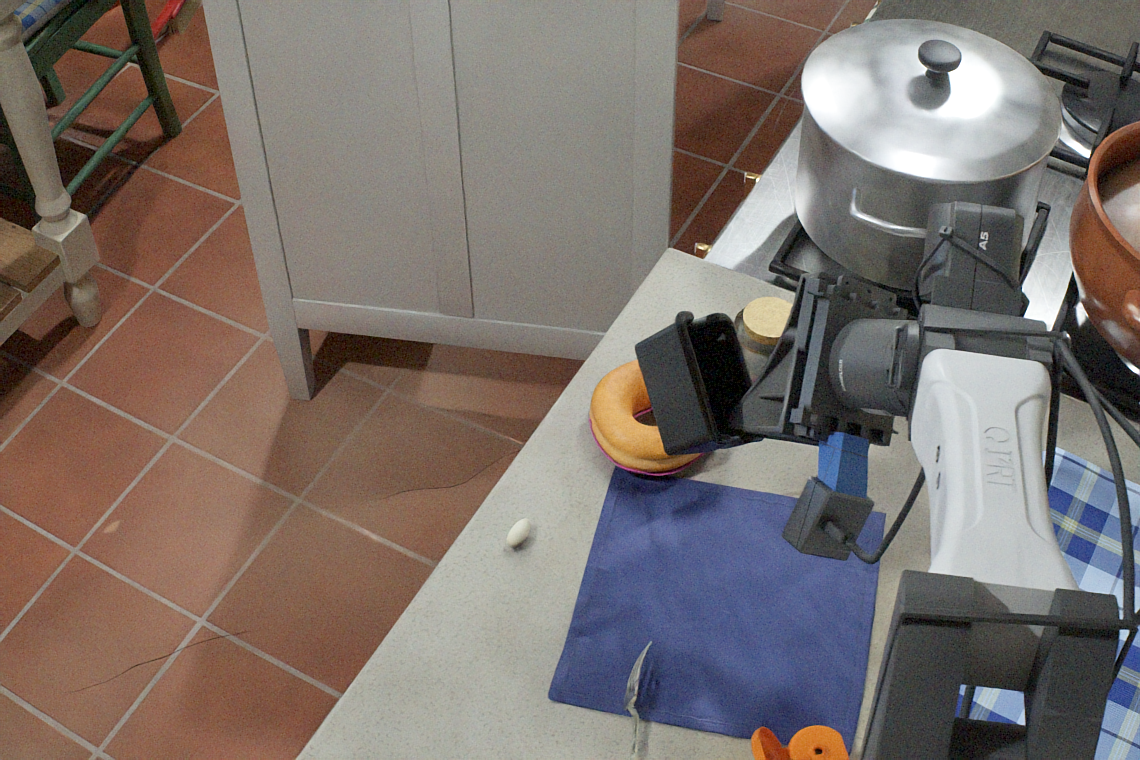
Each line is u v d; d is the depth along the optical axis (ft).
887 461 3.777
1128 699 3.254
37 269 7.712
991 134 3.922
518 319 7.146
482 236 6.786
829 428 2.947
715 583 3.533
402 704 3.325
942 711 1.831
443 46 6.012
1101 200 4.031
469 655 3.411
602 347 4.064
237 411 7.859
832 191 4.117
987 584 1.878
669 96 6.006
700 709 3.301
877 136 3.934
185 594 7.064
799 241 4.543
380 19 5.978
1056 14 5.411
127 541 7.280
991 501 2.025
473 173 6.516
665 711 3.300
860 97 4.024
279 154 6.617
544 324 7.141
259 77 6.303
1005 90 4.034
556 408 3.919
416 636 3.450
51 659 6.800
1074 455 3.706
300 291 7.259
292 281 7.216
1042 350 2.375
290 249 7.055
